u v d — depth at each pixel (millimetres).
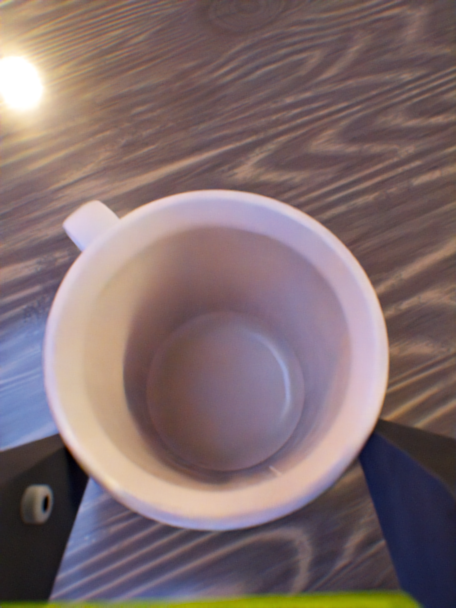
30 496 79
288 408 185
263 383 189
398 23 254
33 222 221
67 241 217
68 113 239
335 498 183
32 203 224
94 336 119
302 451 118
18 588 76
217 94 241
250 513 93
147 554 178
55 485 92
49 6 261
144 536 180
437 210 220
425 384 195
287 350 189
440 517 67
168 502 96
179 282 151
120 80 245
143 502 94
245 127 235
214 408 186
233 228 121
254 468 157
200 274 151
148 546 179
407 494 80
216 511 95
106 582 175
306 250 116
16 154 232
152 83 244
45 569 86
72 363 107
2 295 210
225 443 182
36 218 221
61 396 101
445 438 90
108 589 174
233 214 117
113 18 257
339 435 101
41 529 85
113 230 112
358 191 223
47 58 250
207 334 195
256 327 194
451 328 202
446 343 201
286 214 113
